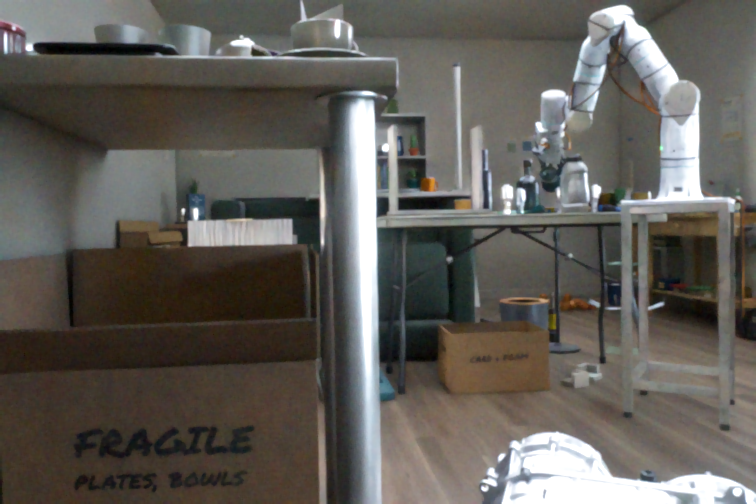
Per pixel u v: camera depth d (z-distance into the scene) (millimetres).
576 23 5506
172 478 810
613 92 6044
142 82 771
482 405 2497
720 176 4632
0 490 836
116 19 3875
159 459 808
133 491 805
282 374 825
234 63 783
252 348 770
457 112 3580
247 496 824
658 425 2211
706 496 1025
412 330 3345
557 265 3547
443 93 5857
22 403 784
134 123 1022
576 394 2631
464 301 3574
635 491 1042
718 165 4652
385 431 2203
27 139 944
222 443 817
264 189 5694
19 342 691
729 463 1853
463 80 5875
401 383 2689
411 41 5809
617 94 6050
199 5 4887
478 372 2680
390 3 4924
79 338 695
